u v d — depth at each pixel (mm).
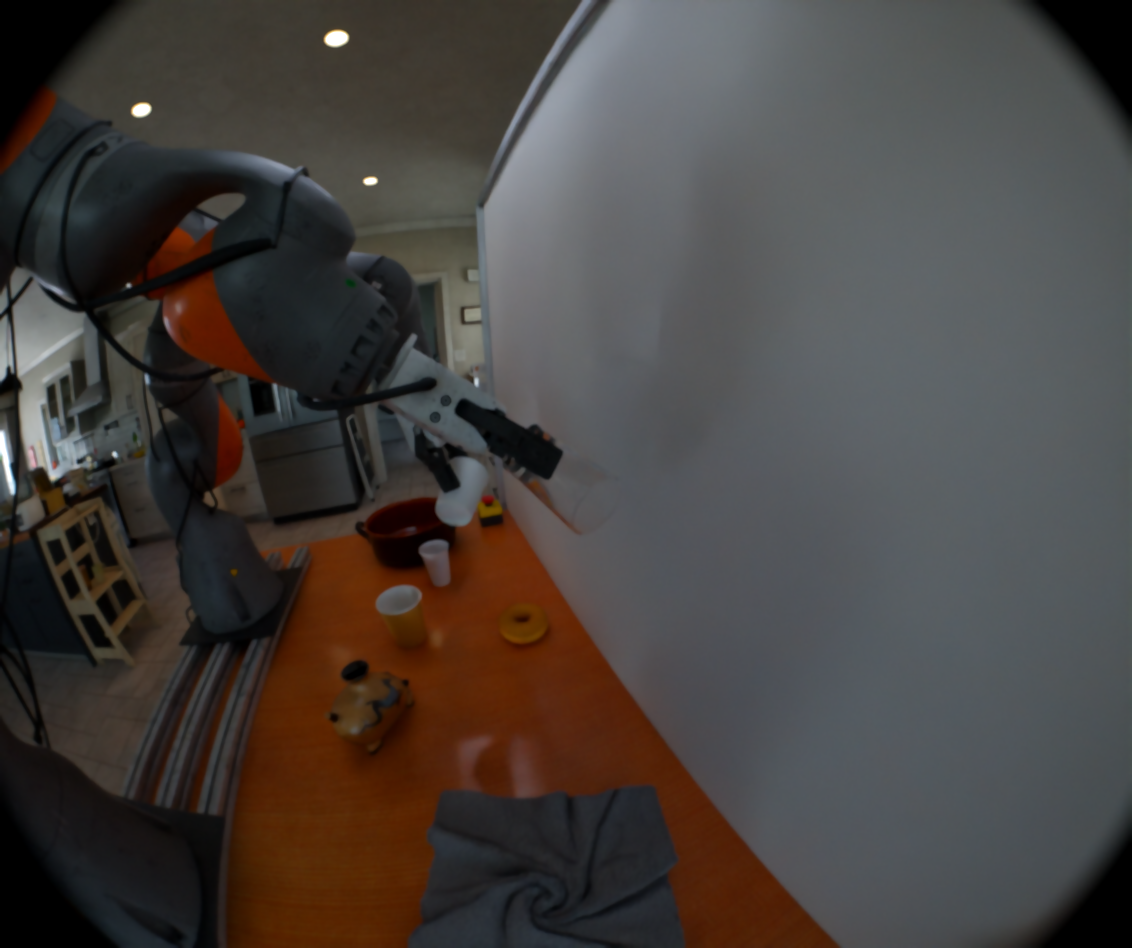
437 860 270
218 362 192
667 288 299
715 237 232
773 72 126
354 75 874
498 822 322
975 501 108
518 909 209
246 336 184
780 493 231
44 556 564
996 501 97
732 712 301
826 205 145
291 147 1238
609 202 347
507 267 774
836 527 191
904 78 63
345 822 292
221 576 538
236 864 168
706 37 149
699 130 204
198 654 477
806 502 211
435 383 228
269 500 2666
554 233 499
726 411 268
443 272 3359
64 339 1360
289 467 2677
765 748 257
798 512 219
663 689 426
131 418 2260
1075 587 54
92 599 785
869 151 106
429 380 225
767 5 92
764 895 203
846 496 182
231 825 216
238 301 166
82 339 1580
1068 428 59
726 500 285
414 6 566
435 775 389
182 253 257
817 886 166
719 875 243
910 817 112
